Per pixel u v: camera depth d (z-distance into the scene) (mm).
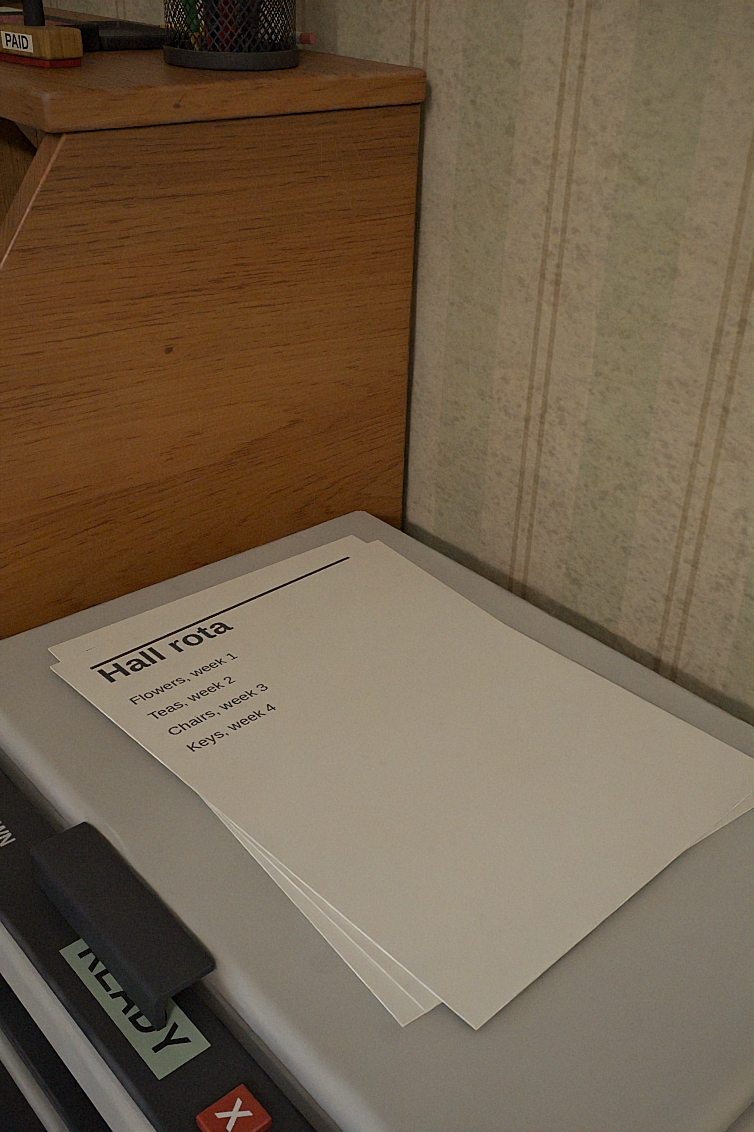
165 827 486
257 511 765
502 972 420
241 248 673
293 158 671
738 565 655
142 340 655
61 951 447
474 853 474
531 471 764
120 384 657
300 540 716
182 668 584
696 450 653
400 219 743
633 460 692
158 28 796
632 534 711
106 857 469
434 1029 402
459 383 794
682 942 440
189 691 566
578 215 669
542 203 687
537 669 593
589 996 417
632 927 446
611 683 584
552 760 529
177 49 661
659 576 704
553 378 723
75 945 450
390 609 640
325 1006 409
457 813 495
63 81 593
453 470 828
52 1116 488
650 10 592
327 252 715
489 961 425
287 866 464
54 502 660
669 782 518
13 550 655
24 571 666
